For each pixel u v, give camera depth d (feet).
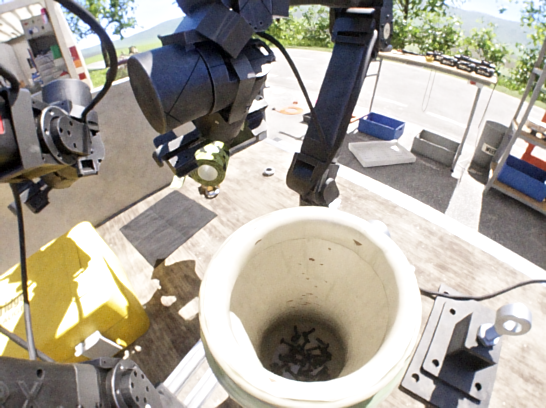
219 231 1.560
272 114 8.558
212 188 1.888
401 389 0.829
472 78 4.003
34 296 0.718
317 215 0.469
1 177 0.352
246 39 0.467
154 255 1.391
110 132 1.390
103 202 1.567
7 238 1.035
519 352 0.846
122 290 0.947
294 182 1.221
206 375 0.843
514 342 0.891
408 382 0.829
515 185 4.414
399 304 0.332
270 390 0.238
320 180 1.143
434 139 6.523
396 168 5.696
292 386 0.245
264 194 1.850
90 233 1.025
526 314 0.586
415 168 5.717
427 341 0.958
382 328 0.457
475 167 5.872
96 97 0.569
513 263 1.269
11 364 0.215
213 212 1.694
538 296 1.059
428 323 1.026
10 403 0.178
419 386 0.809
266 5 0.451
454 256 1.356
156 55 0.396
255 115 0.997
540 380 0.711
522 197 4.235
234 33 0.437
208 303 0.325
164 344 0.985
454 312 1.041
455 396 0.748
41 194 0.760
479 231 4.025
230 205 1.757
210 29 0.415
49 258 0.881
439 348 0.903
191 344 0.998
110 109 1.315
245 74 0.530
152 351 0.952
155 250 1.422
